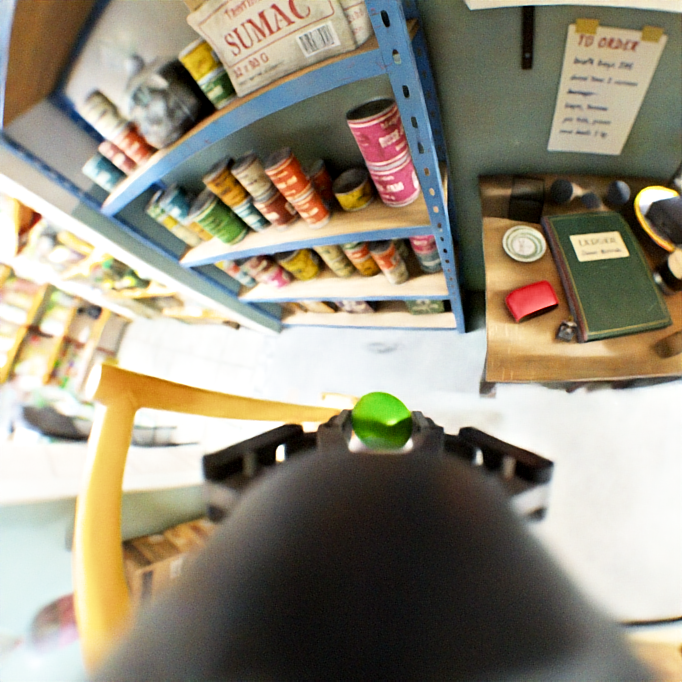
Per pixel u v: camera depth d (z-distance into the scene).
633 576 0.567
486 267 0.536
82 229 0.498
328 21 0.214
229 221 0.651
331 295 0.981
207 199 0.592
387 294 0.920
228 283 1.149
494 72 0.403
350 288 0.973
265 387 1.395
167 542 0.546
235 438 1.290
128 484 0.566
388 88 0.462
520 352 0.445
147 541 0.503
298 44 0.240
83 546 0.173
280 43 0.236
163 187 0.716
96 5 0.184
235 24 0.203
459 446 0.117
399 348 1.308
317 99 0.486
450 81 0.436
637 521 0.672
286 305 1.335
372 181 0.666
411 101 0.296
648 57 0.280
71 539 0.316
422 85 0.446
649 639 0.371
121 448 0.293
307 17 0.207
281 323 1.456
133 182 0.411
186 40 0.307
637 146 0.465
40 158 0.327
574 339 0.427
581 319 0.416
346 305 1.232
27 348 1.181
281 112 0.512
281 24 0.212
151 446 1.001
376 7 0.185
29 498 0.258
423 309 1.181
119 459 0.283
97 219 0.526
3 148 0.237
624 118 0.412
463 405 1.112
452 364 1.208
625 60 0.303
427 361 1.244
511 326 0.470
